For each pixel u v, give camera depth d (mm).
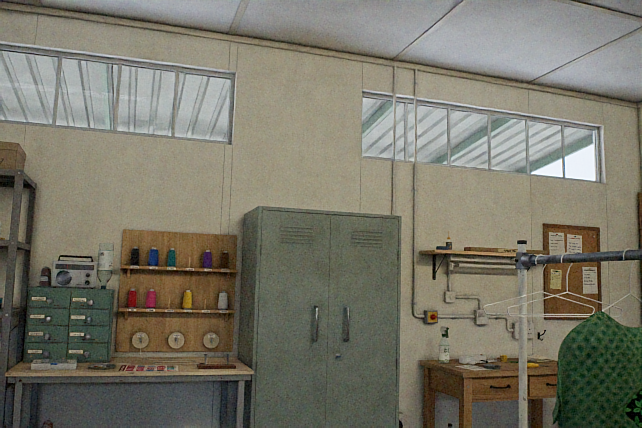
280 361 3188
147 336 3374
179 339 3429
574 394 1249
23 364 2904
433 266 4071
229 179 3683
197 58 3702
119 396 3335
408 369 3930
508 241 4298
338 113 3973
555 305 4357
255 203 3720
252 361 3141
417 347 3969
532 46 3815
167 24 3648
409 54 4028
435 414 3958
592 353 1253
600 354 1251
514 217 4339
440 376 3735
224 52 3764
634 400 979
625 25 3446
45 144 3357
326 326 3294
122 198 3463
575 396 1247
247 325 3332
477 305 4155
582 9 3275
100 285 3370
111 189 3449
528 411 4197
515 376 3562
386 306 3424
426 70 4214
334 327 3308
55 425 3210
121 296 3387
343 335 3320
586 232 4527
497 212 4295
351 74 4037
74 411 3250
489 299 4192
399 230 3505
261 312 3185
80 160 3410
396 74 4151
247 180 3720
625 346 1267
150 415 3378
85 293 3092
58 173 3363
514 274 4284
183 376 2898
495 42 3777
